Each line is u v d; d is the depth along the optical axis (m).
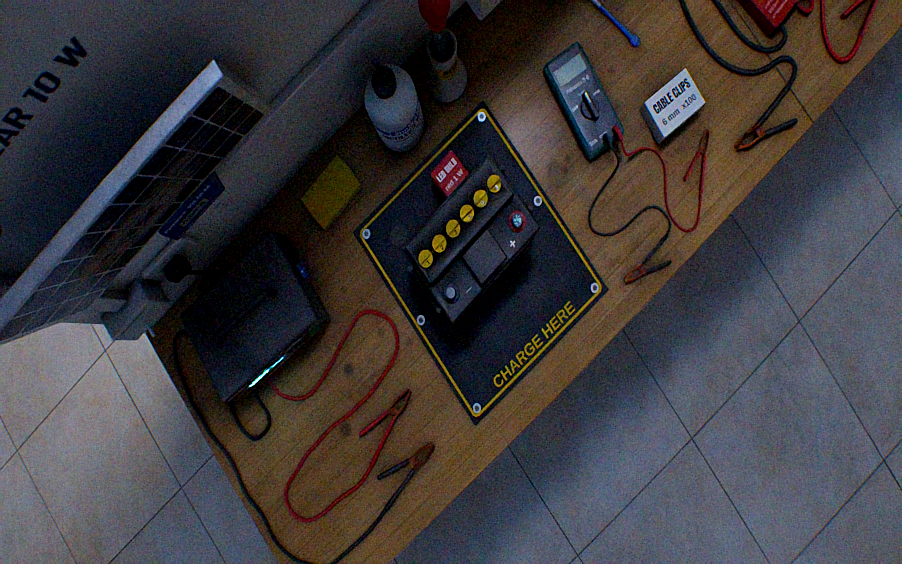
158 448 2.163
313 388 1.258
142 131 0.807
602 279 1.231
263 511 1.257
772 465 2.005
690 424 2.033
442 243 1.078
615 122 1.214
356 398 1.255
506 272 1.241
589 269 1.230
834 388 2.002
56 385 2.204
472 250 1.081
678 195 1.228
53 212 0.780
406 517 1.236
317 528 1.248
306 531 1.249
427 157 1.264
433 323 1.247
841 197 2.031
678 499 2.024
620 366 2.060
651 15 1.249
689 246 1.221
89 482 2.177
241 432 1.269
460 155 1.260
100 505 2.169
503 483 2.070
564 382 1.226
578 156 1.246
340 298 1.267
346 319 1.264
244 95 0.756
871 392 1.991
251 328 1.169
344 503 1.246
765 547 1.993
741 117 1.225
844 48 1.216
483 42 1.272
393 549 1.235
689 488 2.023
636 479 2.038
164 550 2.143
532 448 2.068
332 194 1.256
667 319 2.056
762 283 2.038
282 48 0.917
